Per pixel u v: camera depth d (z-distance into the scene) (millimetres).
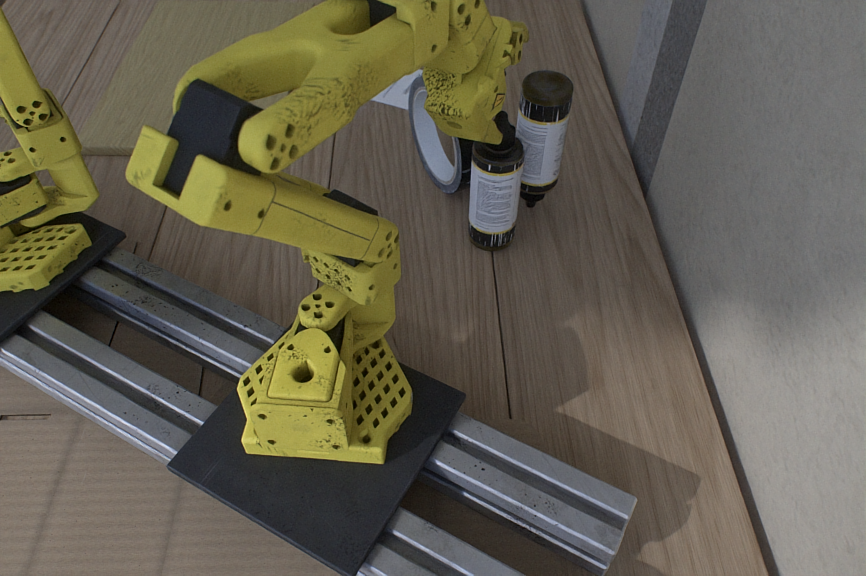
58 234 527
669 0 610
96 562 430
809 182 396
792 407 418
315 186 384
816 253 390
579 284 584
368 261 393
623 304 570
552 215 639
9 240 523
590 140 712
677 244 601
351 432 417
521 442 440
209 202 263
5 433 489
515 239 619
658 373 526
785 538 429
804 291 403
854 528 360
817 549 394
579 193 659
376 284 398
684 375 524
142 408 455
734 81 488
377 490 412
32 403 505
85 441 485
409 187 664
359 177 674
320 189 388
